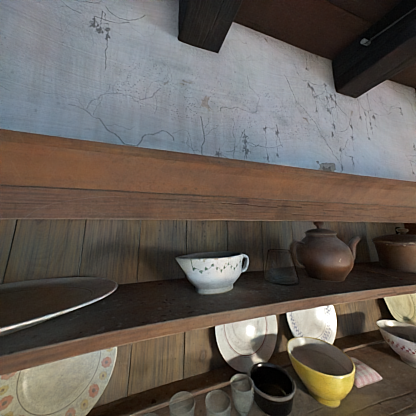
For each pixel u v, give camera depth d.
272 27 0.865
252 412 0.432
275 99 0.840
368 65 0.872
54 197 0.287
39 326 0.306
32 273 0.451
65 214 0.287
